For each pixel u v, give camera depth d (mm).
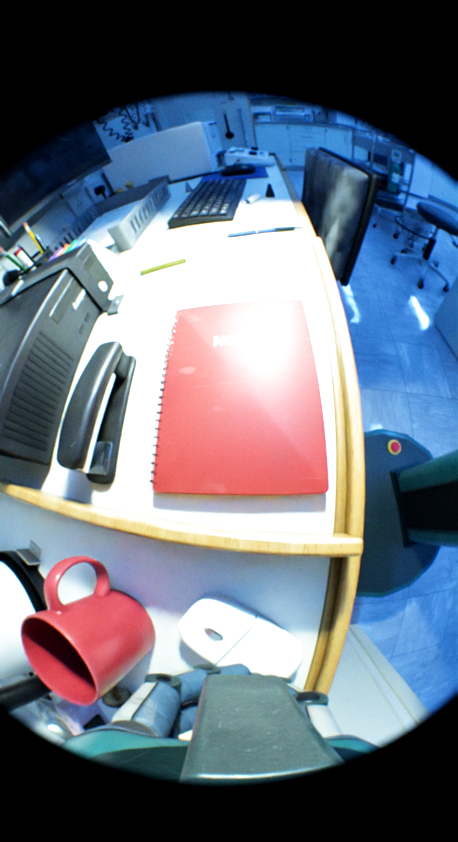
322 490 182
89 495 230
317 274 263
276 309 240
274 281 269
